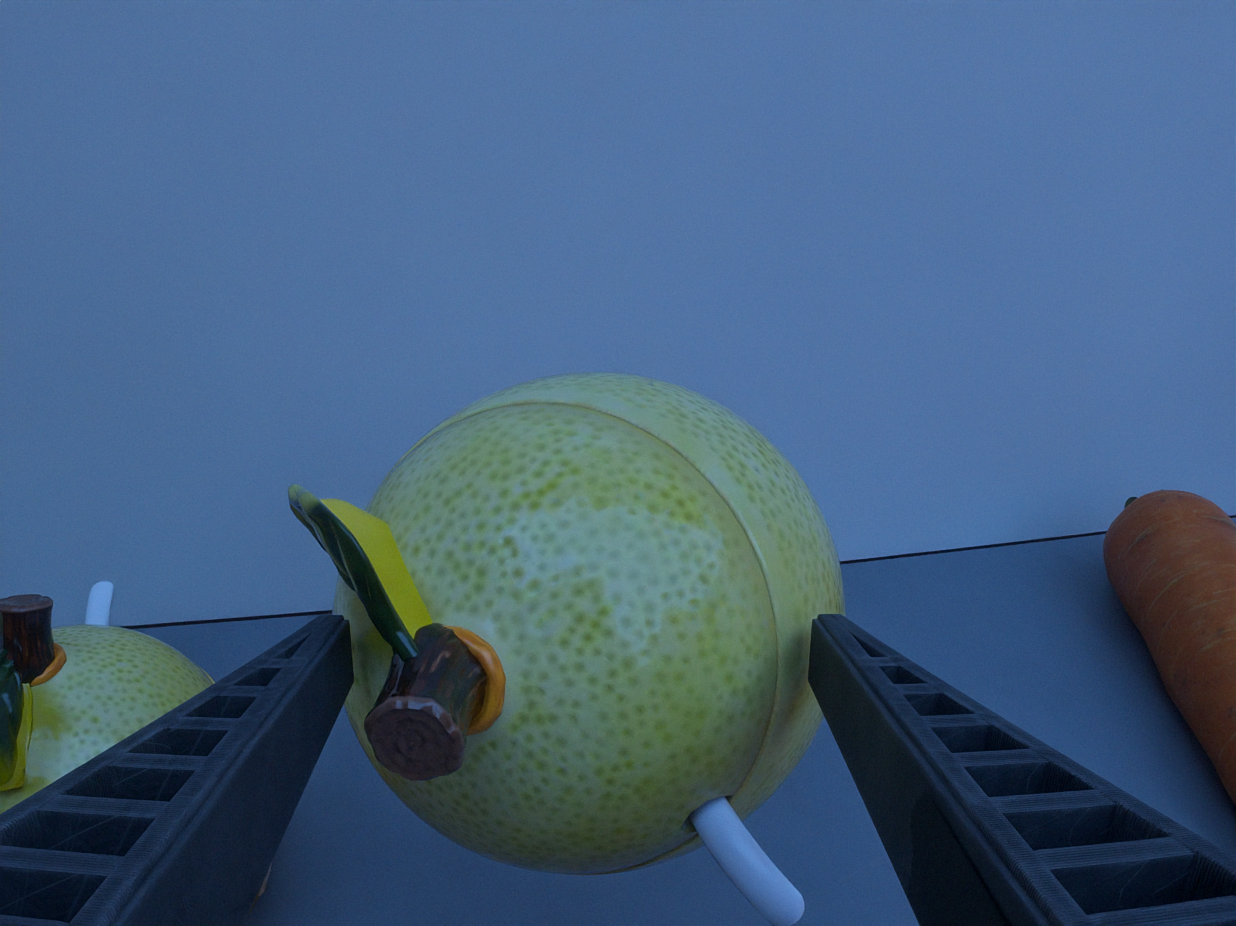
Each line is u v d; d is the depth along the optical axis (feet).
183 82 0.939
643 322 1.185
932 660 1.243
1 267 0.988
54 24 0.881
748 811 0.533
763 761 0.500
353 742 1.086
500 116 1.027
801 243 1.173
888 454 1.363
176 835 0.271
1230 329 1.382
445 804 0.485
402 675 0.413
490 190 1.066
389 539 0.490
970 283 1.249
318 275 1.073
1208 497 1.557
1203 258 1.306
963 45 1.083
